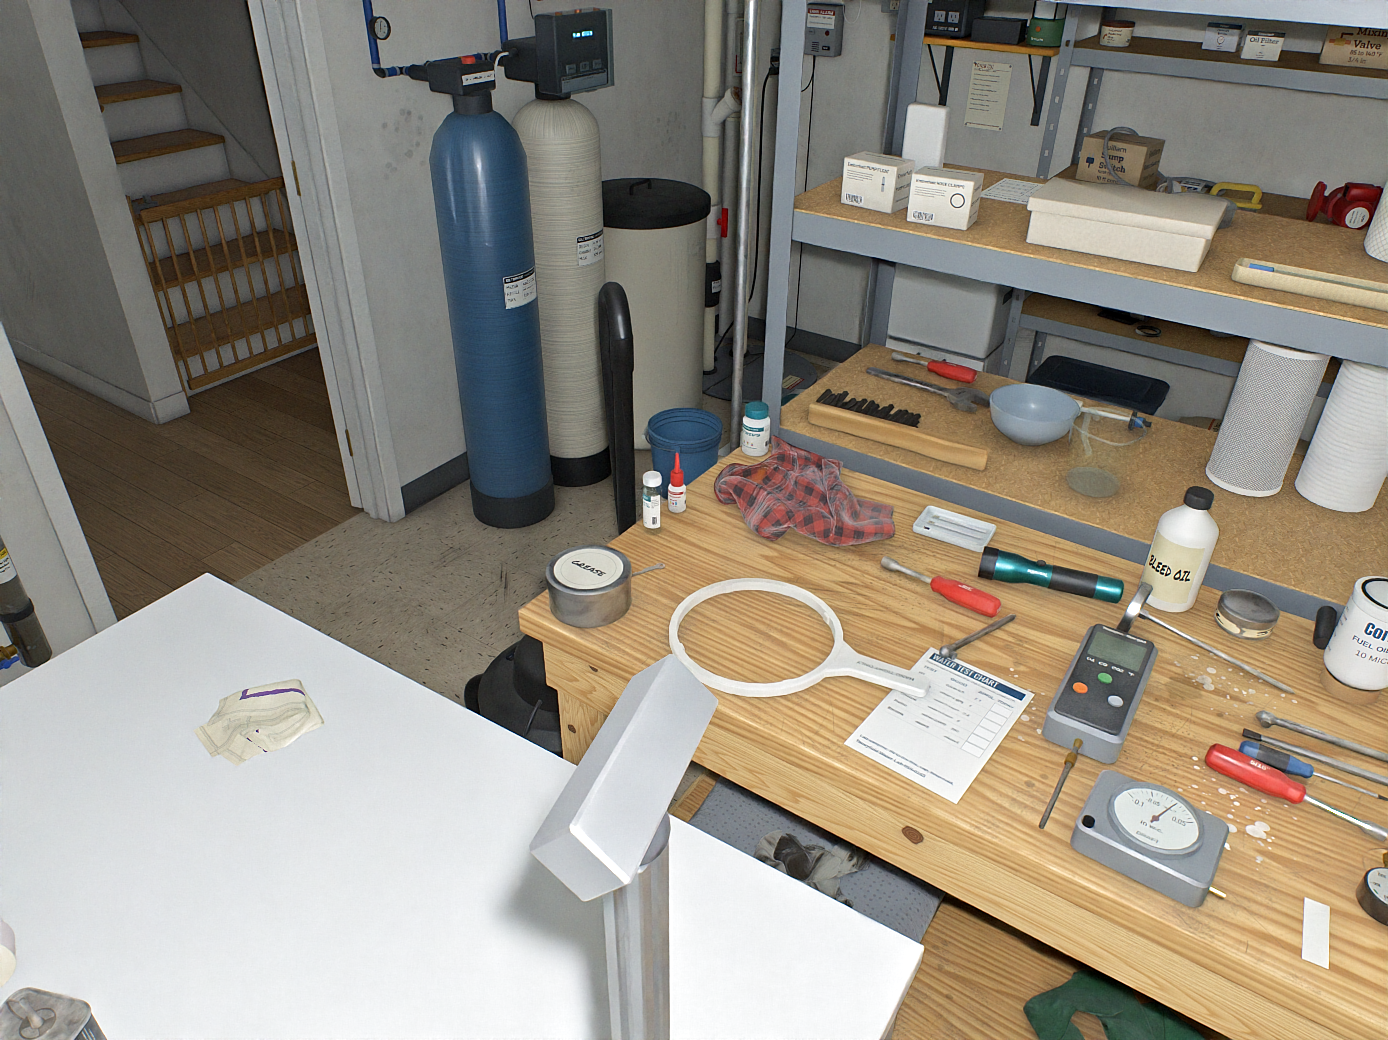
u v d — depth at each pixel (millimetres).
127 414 3705
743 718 1152
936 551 1446
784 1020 885
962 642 1255
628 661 1232
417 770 1127
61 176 3234
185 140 4272
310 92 2422
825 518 1444
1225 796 1062
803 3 1370
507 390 2846
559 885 1001
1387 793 1068
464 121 2493
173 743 1154
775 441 1637
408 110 2680
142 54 4434
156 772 1117
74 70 3043
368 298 2768
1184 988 968
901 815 1071
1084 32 3142
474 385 2842
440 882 1001
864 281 3980
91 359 3734
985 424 1747
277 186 3795
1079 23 3139
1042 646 1269
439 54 2706
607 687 1296
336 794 1095
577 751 1446
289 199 2641
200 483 3293
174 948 933
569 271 2915
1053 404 1725
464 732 1178
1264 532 1467
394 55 2588
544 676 1831
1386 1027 846
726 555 1429
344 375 2862
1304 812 1045
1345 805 1053
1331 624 1263
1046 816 1007
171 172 4243
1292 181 3005
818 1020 885
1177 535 1274
